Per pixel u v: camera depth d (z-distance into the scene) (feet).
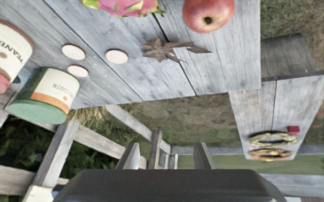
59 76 1.642
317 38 3.704
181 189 0.321
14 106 1.496
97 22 1.205
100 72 1.663
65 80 1.665
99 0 0.767
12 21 1.259
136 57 1.455
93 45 1.384
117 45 1.363
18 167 5.403
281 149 5.654
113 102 2.132
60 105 1.579
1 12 1.204
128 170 0.375
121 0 0.803
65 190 0.347
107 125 8.531
